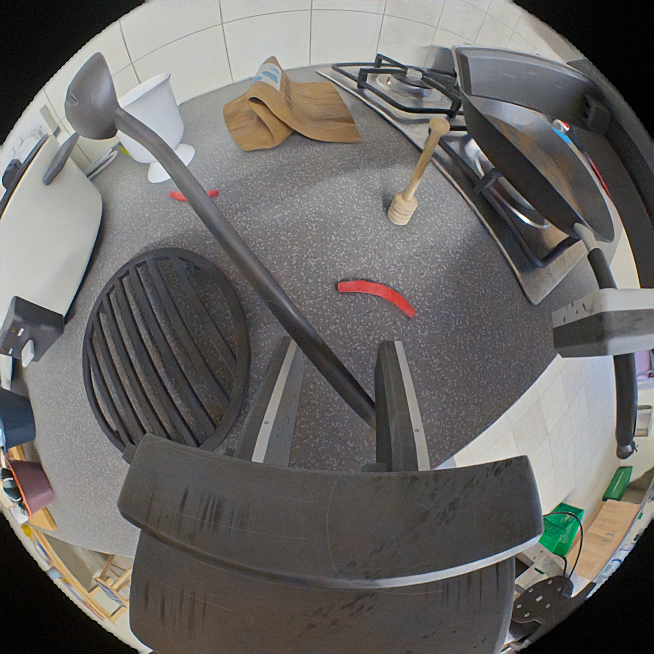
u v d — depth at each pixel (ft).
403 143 0.750
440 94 0.881
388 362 0.286
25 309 0.280
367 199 0.677
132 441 0.467
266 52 0.704
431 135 0.363
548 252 0.678
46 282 0.357
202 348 0.572
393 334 0.602
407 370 0.273
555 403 3.574
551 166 0.619
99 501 0.432
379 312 0.611
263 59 0.753
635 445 2.286
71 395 0.504
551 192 0.395
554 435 3.435
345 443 0.547
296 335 0.295
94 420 0.501
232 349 0.576
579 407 3.574
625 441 0.170
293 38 0.647
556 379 3.675
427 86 0.769
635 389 0.190
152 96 0.326
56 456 0.433
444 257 0.653
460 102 0.688
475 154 0.752
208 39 0.436
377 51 0.864
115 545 0.387
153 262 0.549
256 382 0.564
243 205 0.655
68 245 0.413
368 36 0.711
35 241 0.260
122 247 0.616
